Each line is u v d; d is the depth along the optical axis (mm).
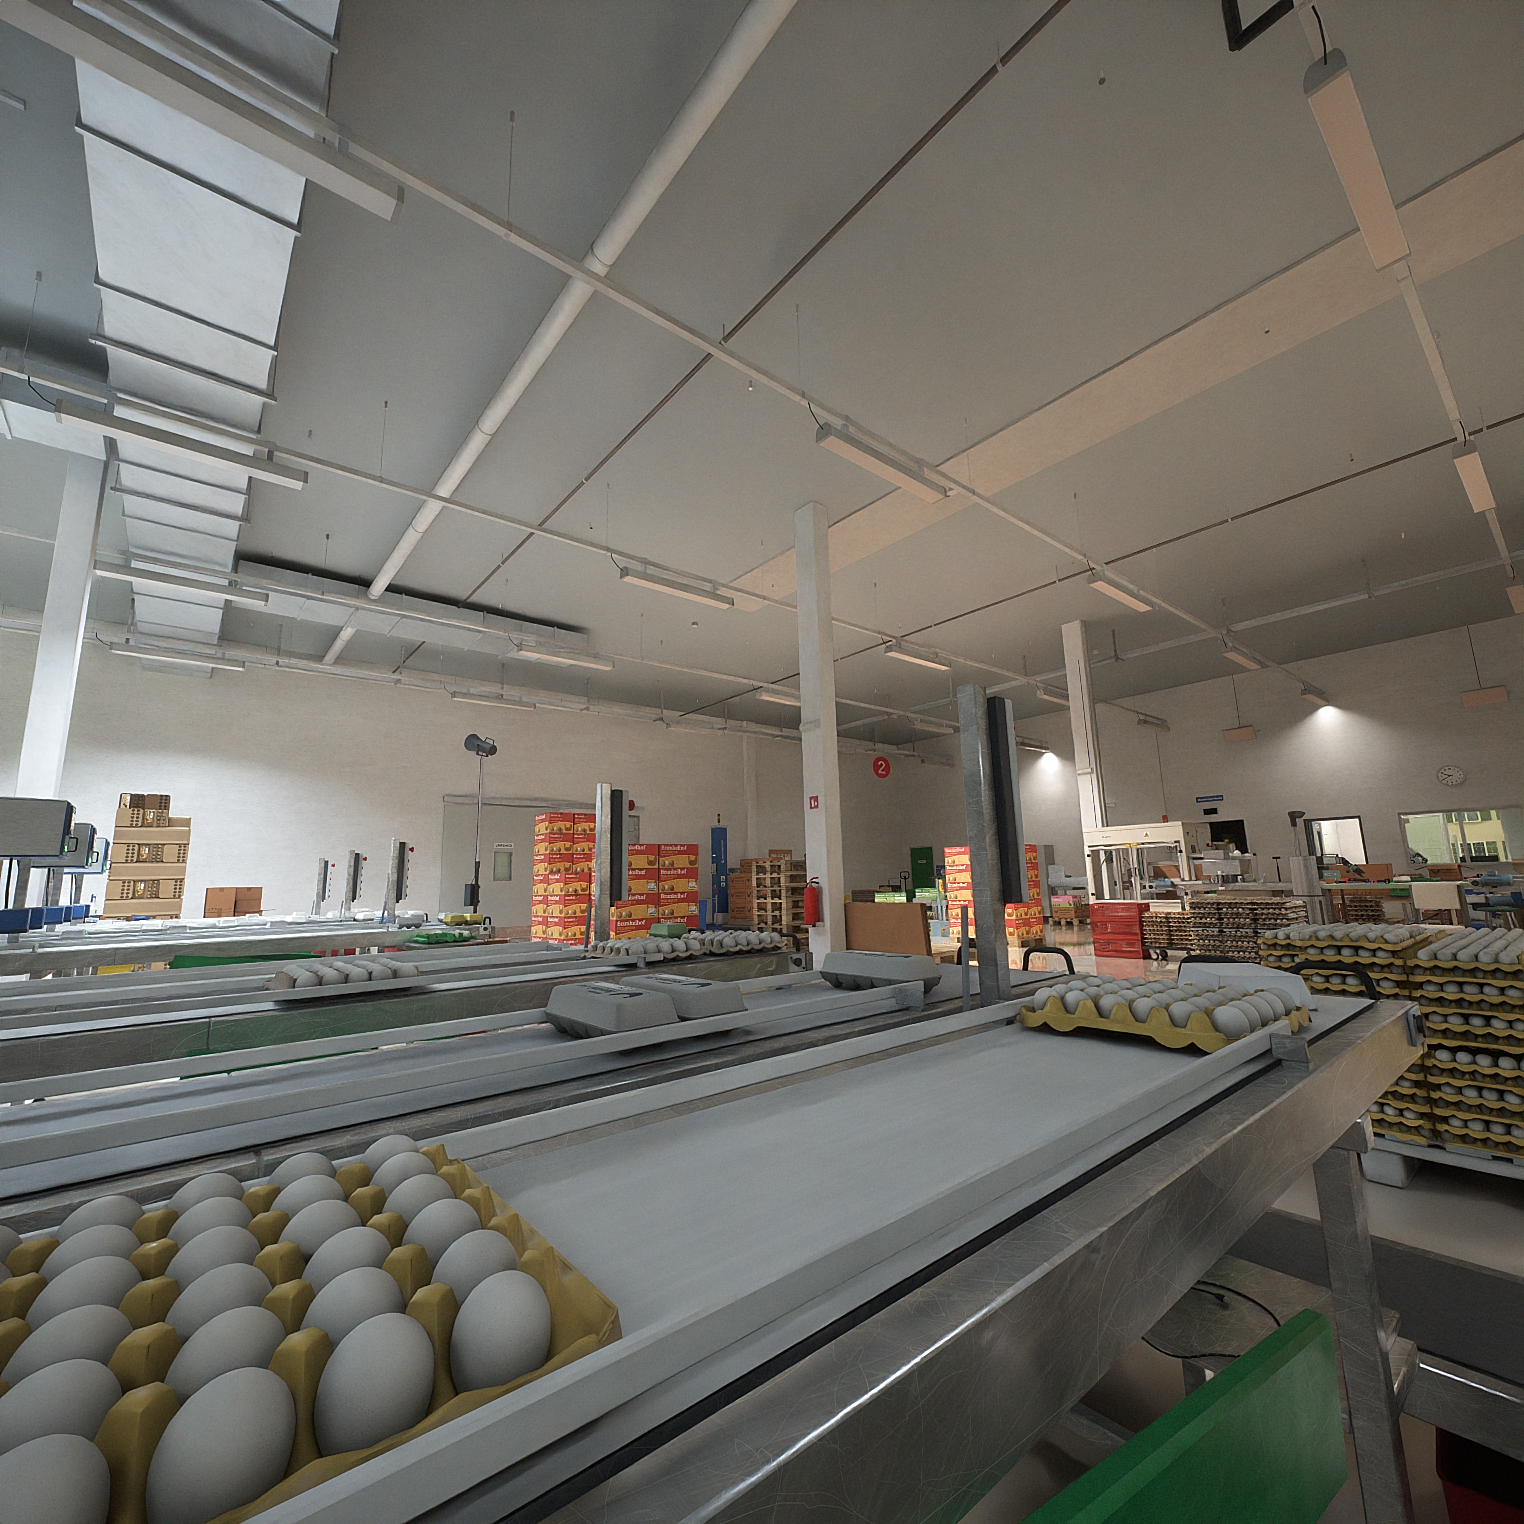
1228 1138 601
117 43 2953
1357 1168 883
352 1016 1447
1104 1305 440
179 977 1774
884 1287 386
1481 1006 2232
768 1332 351
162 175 3805
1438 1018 2287
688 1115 683
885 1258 386
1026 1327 388
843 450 5841
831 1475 292
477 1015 1601
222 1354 270
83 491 6943
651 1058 913
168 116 3519
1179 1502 415
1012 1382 373
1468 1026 2229
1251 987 1119
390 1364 264
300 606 10128
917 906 7200
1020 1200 485
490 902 15044
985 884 1231
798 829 21203
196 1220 378
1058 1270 415
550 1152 598
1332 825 18427
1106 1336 436
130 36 3189
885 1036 867
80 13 2893
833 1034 1047
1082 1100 695
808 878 8101
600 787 2396
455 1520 251
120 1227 367
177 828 9630
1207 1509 435
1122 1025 911
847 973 1422
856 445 5831
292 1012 1384
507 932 15176
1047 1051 892
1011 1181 468
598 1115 621
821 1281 356
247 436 5908
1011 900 1234
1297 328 6071
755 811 20054
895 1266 407
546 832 9561
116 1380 264
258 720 12965
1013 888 1236
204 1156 619
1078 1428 1082
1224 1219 570
